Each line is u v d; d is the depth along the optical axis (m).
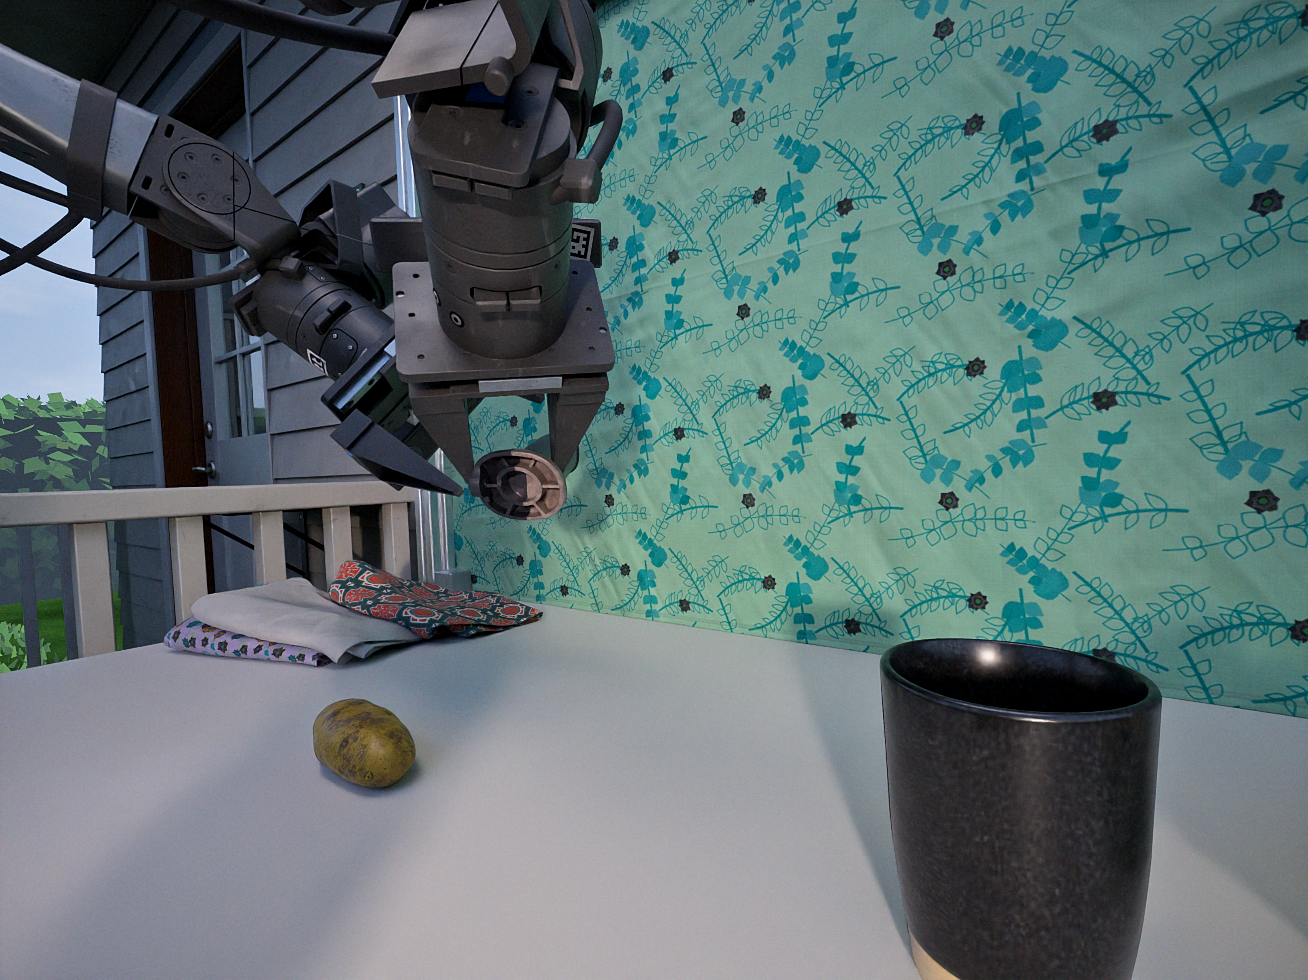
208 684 0.548
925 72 0.517
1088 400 0.463
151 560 2.306
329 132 1.359
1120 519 0.456
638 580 0.737
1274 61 0.395
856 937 0.229
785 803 0.322
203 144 0.396
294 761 0.390
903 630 0.555
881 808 0.314
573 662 0.576
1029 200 0.478
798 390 0.602
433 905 0.254
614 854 0.284
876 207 0.547
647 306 0.705
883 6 0.534
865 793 0.329
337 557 1.043
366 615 0.684
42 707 0.503
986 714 0.169
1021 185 0.481
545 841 0.296
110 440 2.540
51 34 2.128
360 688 0.524
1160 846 0.276
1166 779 0.333
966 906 0.178
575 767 0.369
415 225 0.337
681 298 0.677
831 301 0.577
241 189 0.409
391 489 1.101
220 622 0.619
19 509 0.735
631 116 0.703
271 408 1.618
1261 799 0.311
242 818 0.325
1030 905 0.169
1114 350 0.452
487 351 0.295
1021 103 0.478
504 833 0.303
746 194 0.623
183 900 0.262
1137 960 0.214
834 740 0.394
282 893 0.264
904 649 0.227
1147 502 0.446
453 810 0.326
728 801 0.326
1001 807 0.169
